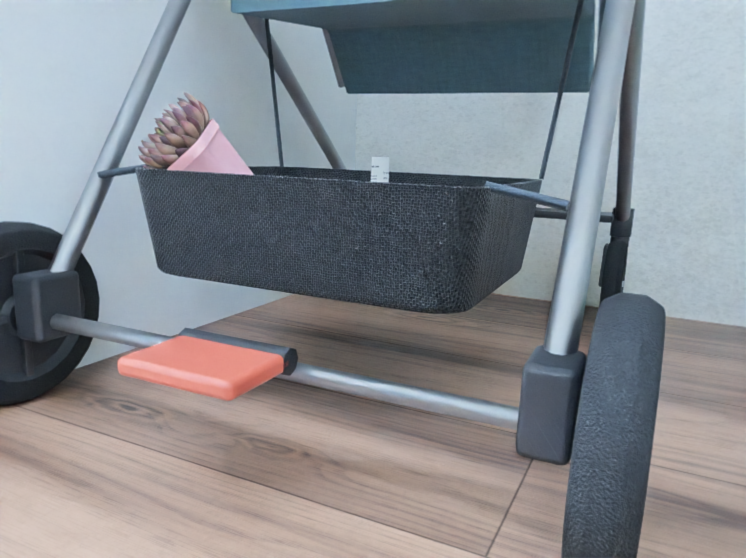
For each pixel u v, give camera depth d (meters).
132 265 0.756
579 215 0.416
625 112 0.749
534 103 1.076
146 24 0.729
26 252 0.585
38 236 0.586
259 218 0.507
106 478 0.474
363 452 0.530
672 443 0.568
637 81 0.706
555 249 1.105
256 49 0.920
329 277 0.495
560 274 0.408
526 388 0.369
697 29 0.950
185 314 0.853
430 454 0.530
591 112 0.444
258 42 0.835
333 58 0.928
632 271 1.054
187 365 0.413
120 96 0.708
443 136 1.159
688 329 0.964
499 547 0.407
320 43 1.077
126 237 0.742
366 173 0.743
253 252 0.520
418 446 0.544
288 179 0.484
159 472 0.485
